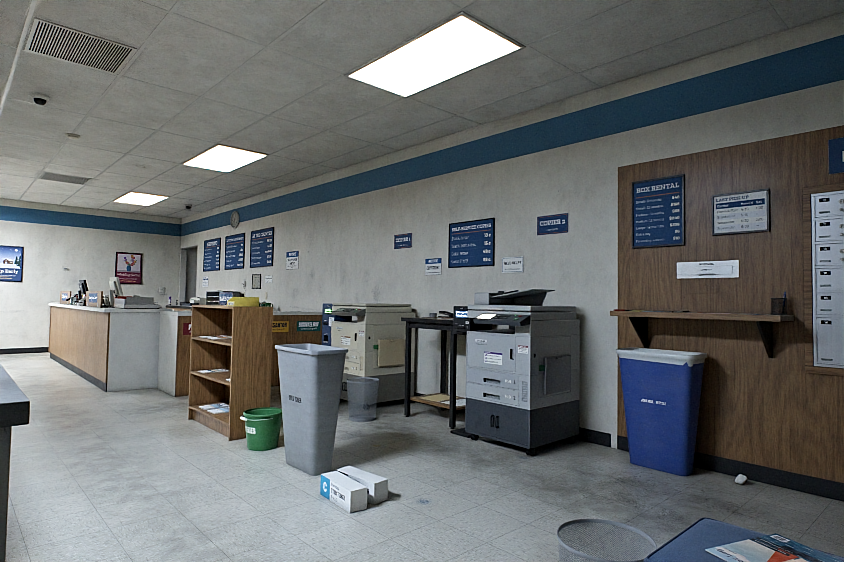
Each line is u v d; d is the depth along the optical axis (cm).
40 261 960.1
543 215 442.6
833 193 297.2
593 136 411.0
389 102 445.7
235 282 905.5
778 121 319.3
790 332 310.5
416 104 449.3
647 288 374.6
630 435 350.4
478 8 300.4
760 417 320.0
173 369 565.9
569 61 364.5
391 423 454.1
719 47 341.2
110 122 509.3
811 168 306.1
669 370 329.9
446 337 515.4
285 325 646.7
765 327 307.8
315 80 403.3
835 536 244.9
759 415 320.4
